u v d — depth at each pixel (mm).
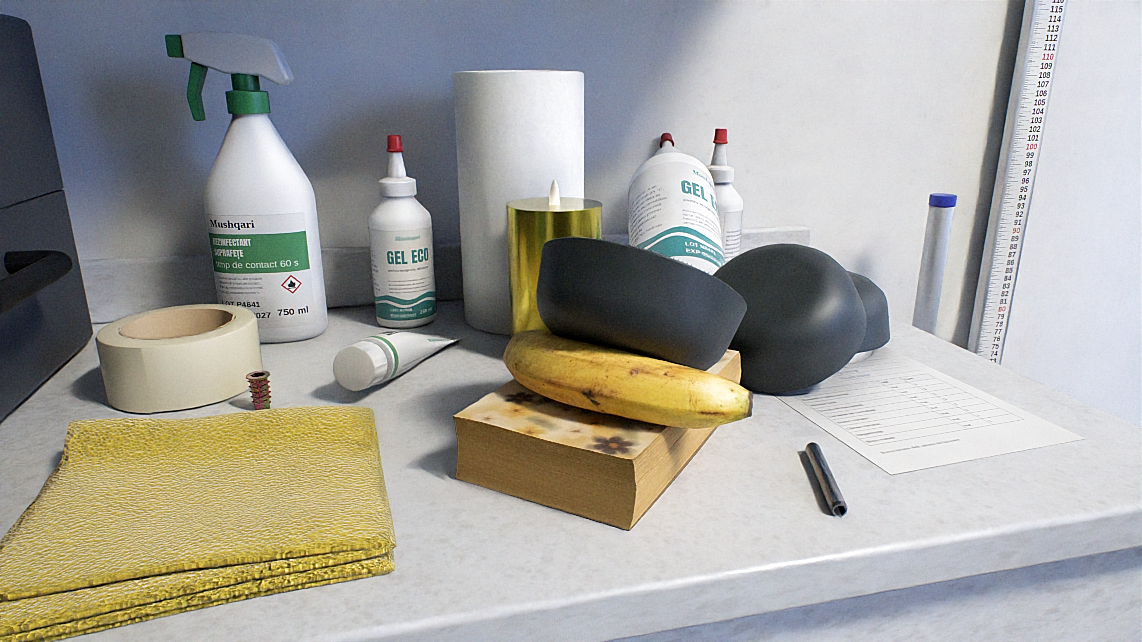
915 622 400
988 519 375
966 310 948
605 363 385
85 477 390
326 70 689
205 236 706
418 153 731
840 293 512
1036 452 445
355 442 436
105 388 510
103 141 663
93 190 672
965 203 900
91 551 328
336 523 348
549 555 347
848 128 834
